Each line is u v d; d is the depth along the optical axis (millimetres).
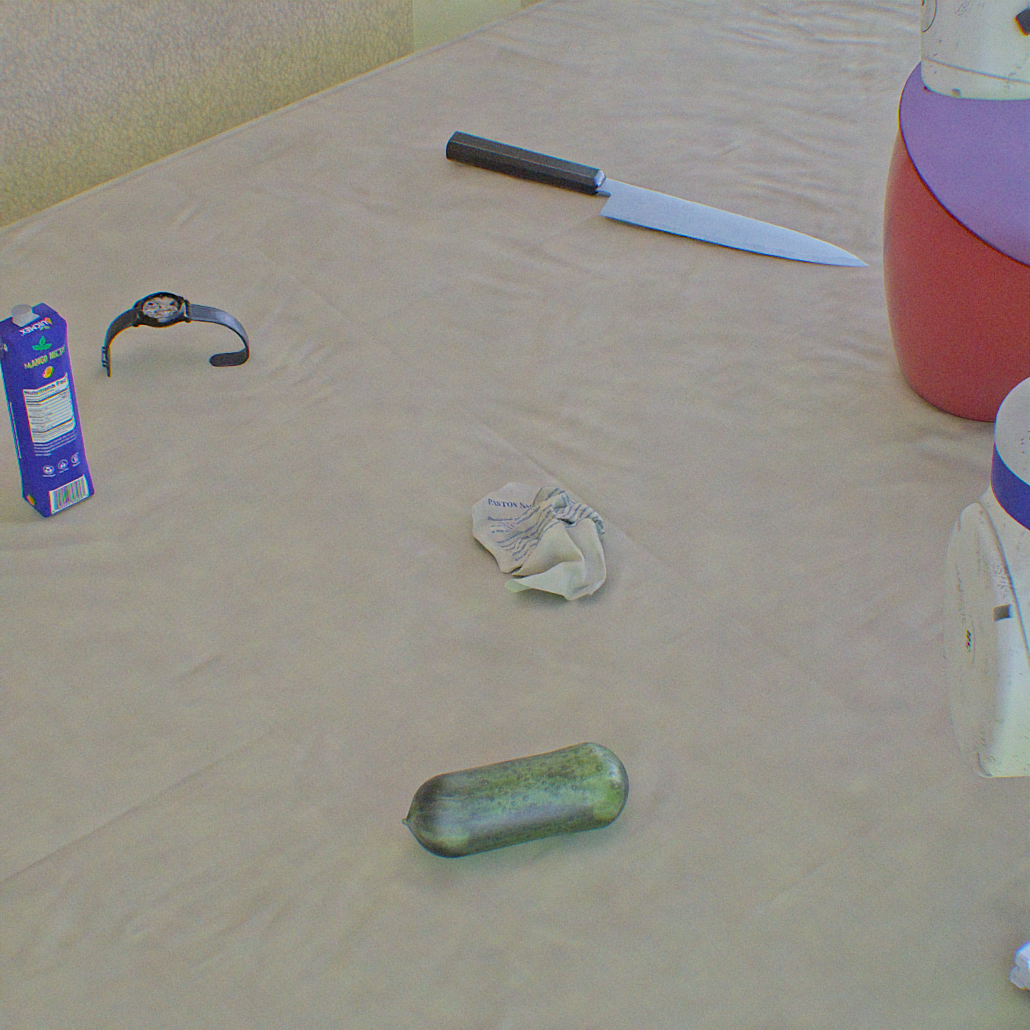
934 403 1857
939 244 1699
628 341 1934
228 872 1514
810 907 1489
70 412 1734
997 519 1281
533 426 1853
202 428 1854
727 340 1935
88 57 2226
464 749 1596
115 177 2328
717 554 1740
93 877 1511
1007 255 1652
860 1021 1421
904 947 1463
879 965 1453
